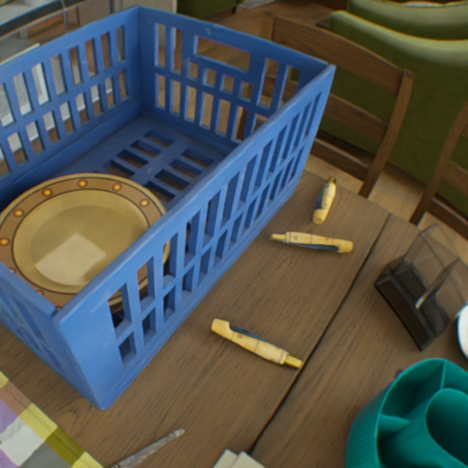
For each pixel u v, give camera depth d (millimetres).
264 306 528
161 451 417
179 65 2439
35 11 1155
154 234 301
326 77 466
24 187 624
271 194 560
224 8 2825
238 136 1076
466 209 1493
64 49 540
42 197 575
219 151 705
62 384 462
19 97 1597
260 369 474
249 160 389
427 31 1289
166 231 314
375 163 889
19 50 1483
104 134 715
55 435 424
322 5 3598
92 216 572
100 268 515
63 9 1206
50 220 567
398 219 628
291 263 572
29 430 427
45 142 610
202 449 418
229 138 674
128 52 650
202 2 2574
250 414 441
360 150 1929
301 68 508
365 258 583
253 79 569
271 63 2481
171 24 589
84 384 374
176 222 321
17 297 285
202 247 416
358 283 551
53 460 407
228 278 556
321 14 3341
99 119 683
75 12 2844
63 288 483
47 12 1201
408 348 485
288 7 3343
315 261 574
